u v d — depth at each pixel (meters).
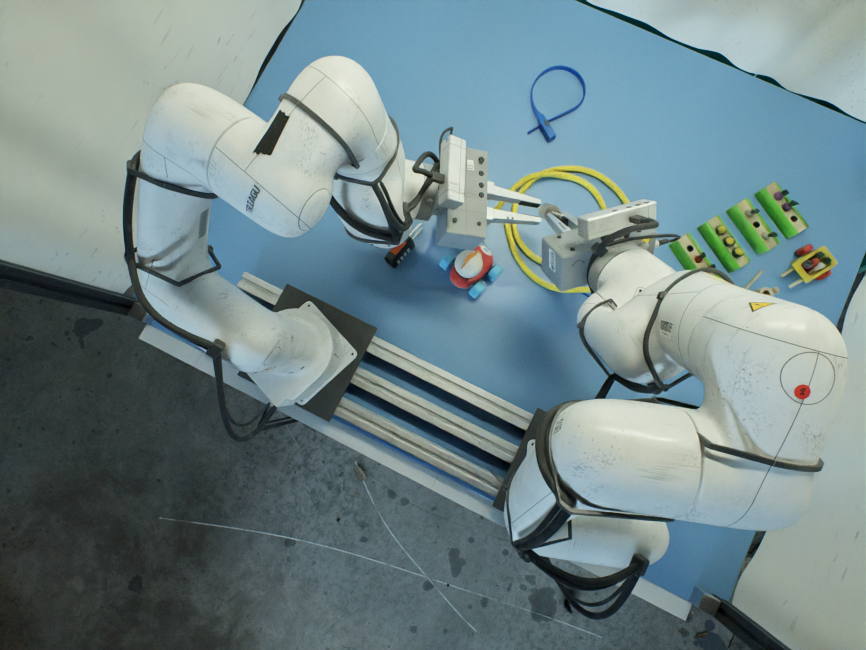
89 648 1.572
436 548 1.599
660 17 0.847
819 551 0.650
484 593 1.578
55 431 1.667
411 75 0.866
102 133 0.636
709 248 0.816
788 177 0.830
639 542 0.452
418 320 0.806
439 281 0.814
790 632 0.624
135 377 1.688
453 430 0.751
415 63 0.869
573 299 0.807
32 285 0.607
